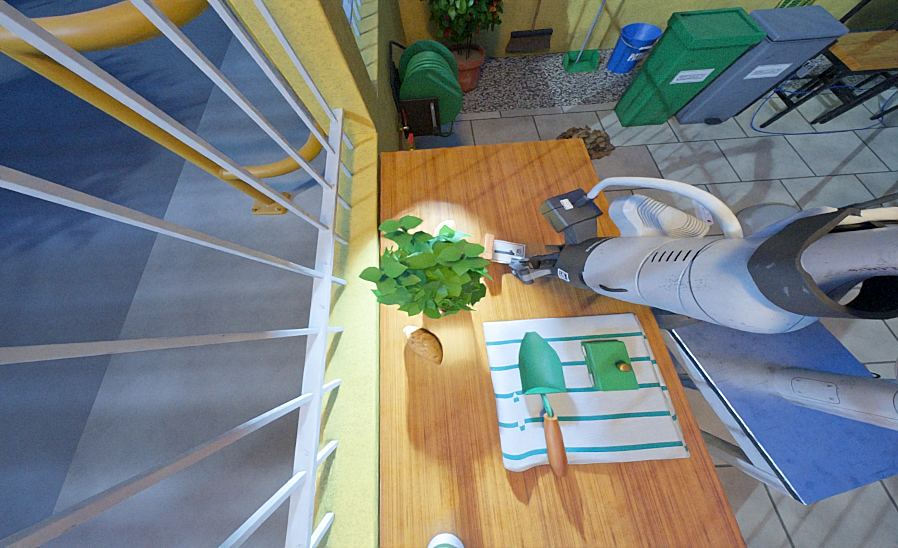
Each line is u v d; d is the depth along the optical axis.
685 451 0.407
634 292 0.170
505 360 0.458
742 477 1.042
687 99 1.565
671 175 1.614
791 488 0.408
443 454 0.423
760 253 0.107
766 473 0.440
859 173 1.568
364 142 0.694
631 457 0.406
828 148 1.647
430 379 0.467
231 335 0.259
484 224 0.584
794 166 1.605
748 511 1.003
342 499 0.406
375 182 0.642
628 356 0.434
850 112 1.755
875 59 1.307
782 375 0.456
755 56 1.314
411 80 0.999
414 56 1.072
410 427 0.440
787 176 1.579
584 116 1.835
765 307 0.111
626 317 0.489
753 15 1.295
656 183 0.153
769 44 1.256
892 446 0.421
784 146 1.667
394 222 0.203
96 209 0.171
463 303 0.292
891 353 1.191
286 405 0.329
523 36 1.933
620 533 0.379
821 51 1.347
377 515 0.412
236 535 0.245
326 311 0.433
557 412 0.436
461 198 0.614
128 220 0.189
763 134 1.711
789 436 0.431
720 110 1.659
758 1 1.842
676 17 1.276
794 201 1.512
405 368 0.475
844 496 1.009
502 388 0.440
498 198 0.610
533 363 0.456
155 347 0.194
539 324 0.492
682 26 1.251
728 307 0.120
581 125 1.803
